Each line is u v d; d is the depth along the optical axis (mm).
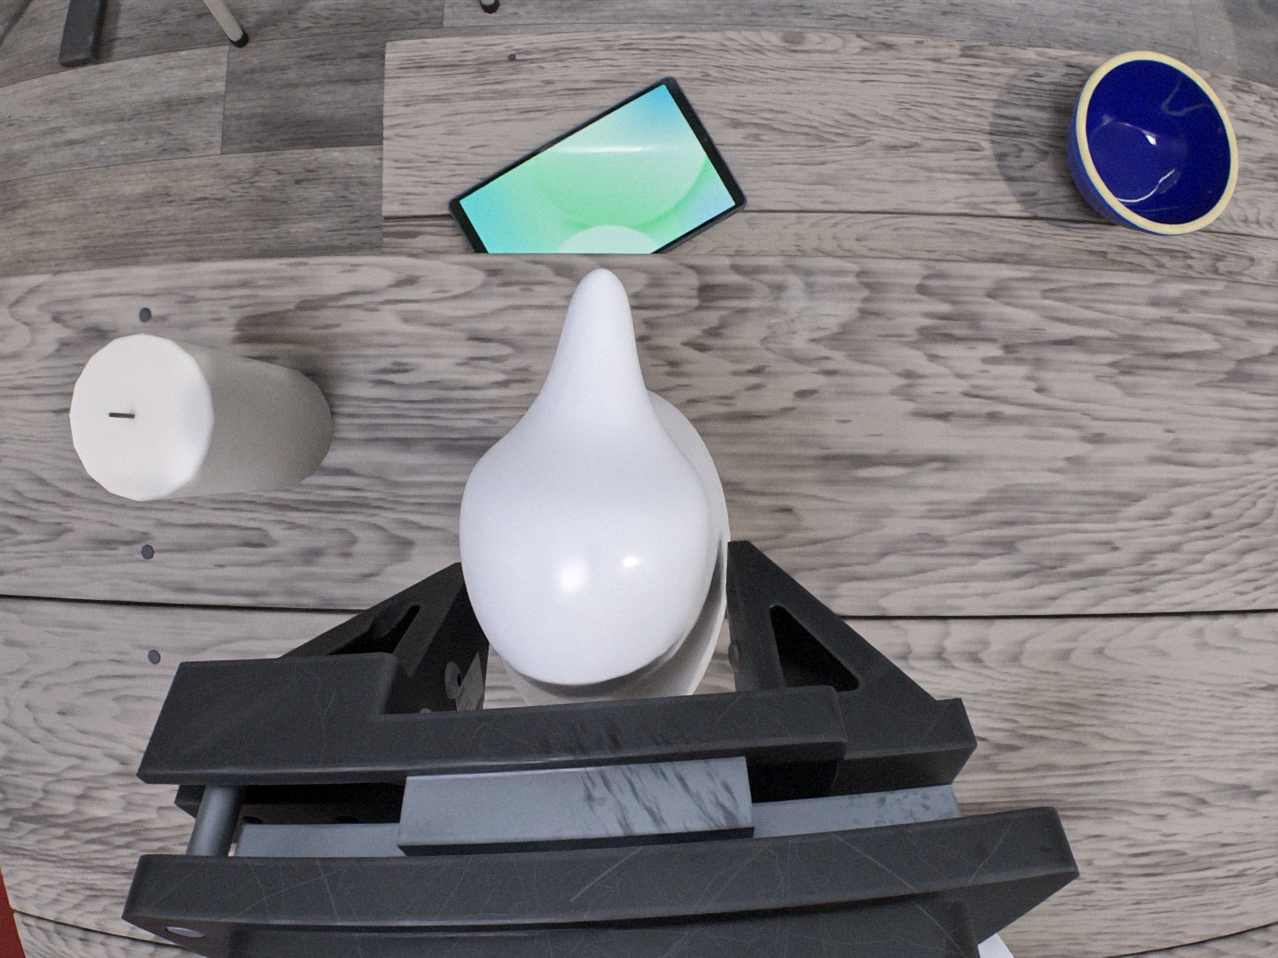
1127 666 279
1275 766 282
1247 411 272
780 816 80
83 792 286
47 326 274
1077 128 486
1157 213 526
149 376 190
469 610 128
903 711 106
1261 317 270
